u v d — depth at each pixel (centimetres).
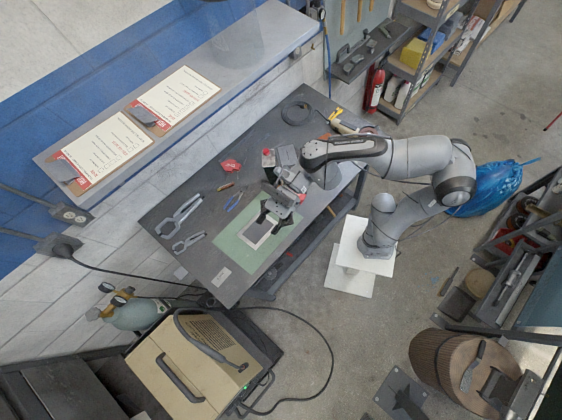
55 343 124.4
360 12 131.7
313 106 135.1
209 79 82.7
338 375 171.0
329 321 183.0
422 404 164.1
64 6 59.4
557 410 129.0
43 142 72.1
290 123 130.9
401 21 188.3
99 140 73.8
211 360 98.6
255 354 134.0
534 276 193.3
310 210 113.9
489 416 115.1
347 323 182.5
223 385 95.5
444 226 208.0
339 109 132.2
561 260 121.0
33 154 72.1
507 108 251.2
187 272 104.8
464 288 190.5
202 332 113.2
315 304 187.2
